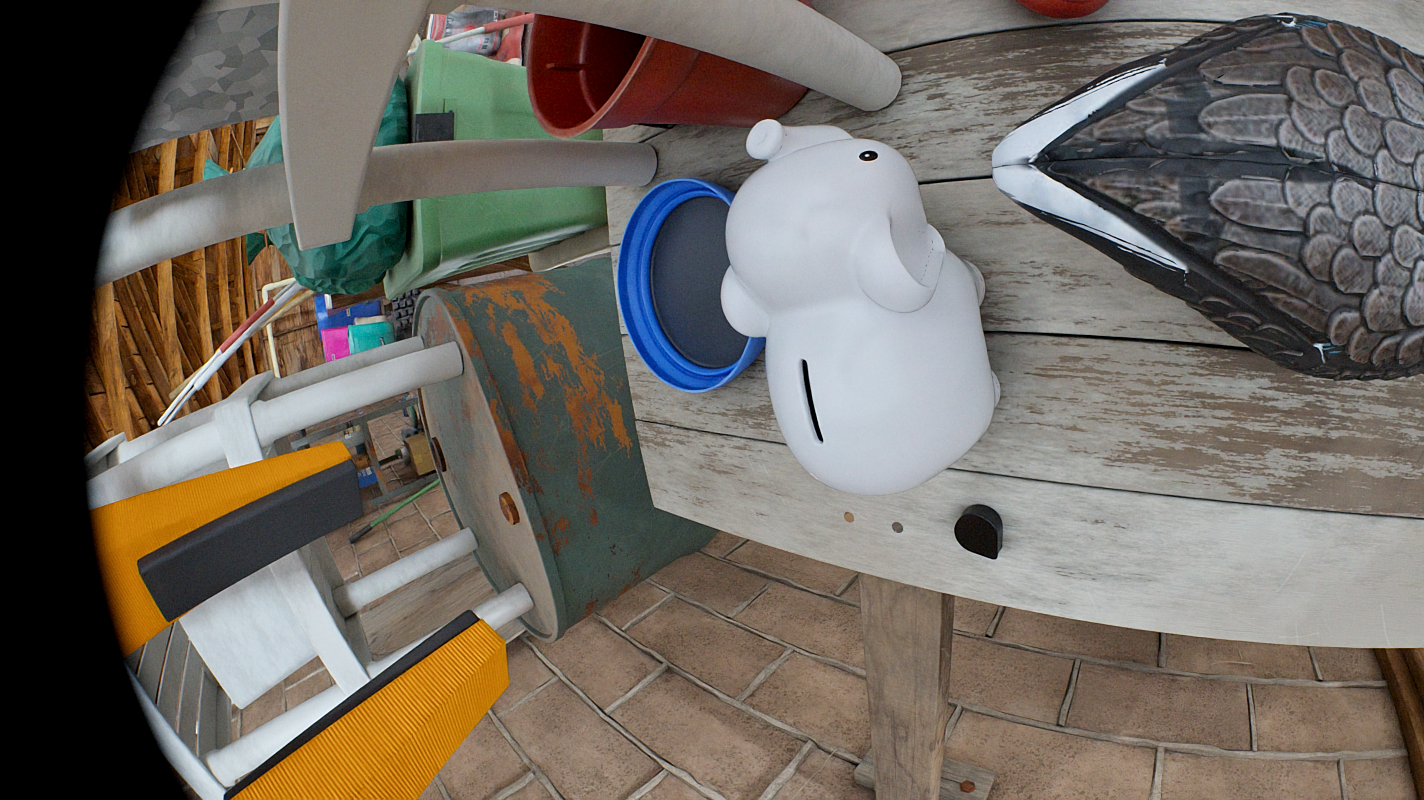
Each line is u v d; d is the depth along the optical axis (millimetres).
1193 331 232
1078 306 266
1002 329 295
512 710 794
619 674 947
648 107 225
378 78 80
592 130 842
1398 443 166
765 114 310
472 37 1536
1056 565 317
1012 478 320
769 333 233
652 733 792
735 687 926
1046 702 803
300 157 91
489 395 430
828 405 210
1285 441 214
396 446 2830
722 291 232
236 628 211
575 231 897
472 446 530
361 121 97
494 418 428
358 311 3998
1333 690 560
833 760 740
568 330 544
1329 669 613
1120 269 246
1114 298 253
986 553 328
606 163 356
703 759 740
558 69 246
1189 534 260
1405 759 315
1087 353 271
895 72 263
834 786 684
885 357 206
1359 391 178
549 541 470
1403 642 168
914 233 221
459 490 670
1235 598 249
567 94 253
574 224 855
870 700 526
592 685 905
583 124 213
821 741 781
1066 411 287
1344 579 199
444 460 685
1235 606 250
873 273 187
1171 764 585
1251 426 225
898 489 239
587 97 263
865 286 194
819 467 231
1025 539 325
